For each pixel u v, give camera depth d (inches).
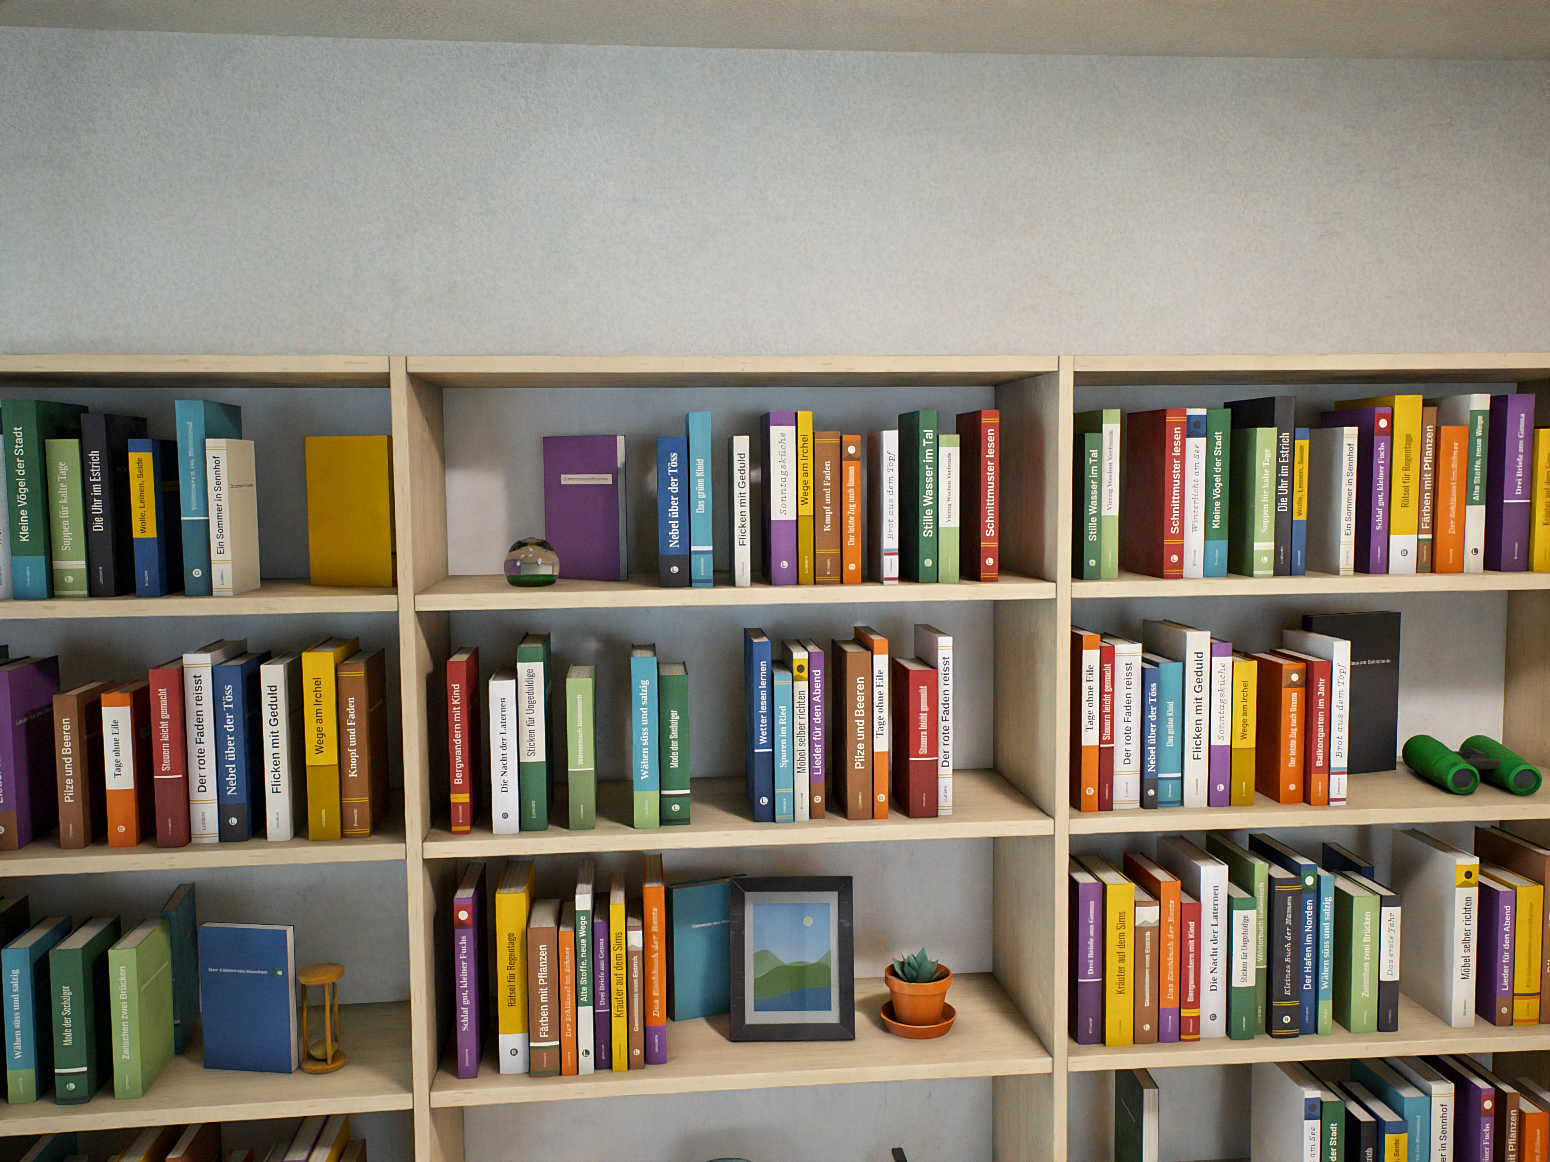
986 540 67.31
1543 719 78.76
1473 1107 73.15
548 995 66.83
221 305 73.72
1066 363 65.62
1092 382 74.81
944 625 78.41
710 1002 74.37
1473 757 73.72
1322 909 70.84
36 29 71.61
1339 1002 72.78
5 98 71.75
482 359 62.91
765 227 76.30
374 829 66.91
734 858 78.36
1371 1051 70.56
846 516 66.52
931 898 79.79
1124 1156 77.57
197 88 72.64
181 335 73.64
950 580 67.29
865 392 76.75
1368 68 79.01
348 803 65.40
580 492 70.70
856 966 79.68
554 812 70.02
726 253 76.20
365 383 70.17
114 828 64.50
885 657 67.33
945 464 66.75
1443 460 69.54
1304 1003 71.38
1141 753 69.78
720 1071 67.57
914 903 79.71
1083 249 78.25
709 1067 68.03
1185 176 78.48
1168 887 69.80
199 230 73.27
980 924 80.23
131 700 64.37
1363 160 79.47
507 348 75.44
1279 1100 74.86
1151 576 69.91
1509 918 72.10
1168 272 78.88
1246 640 80.36
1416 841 75.28
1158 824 68.30
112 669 73.91
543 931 66.52
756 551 76.91
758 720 67.17
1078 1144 82.08
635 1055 67.84
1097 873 71.61
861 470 77.12
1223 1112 82.85
